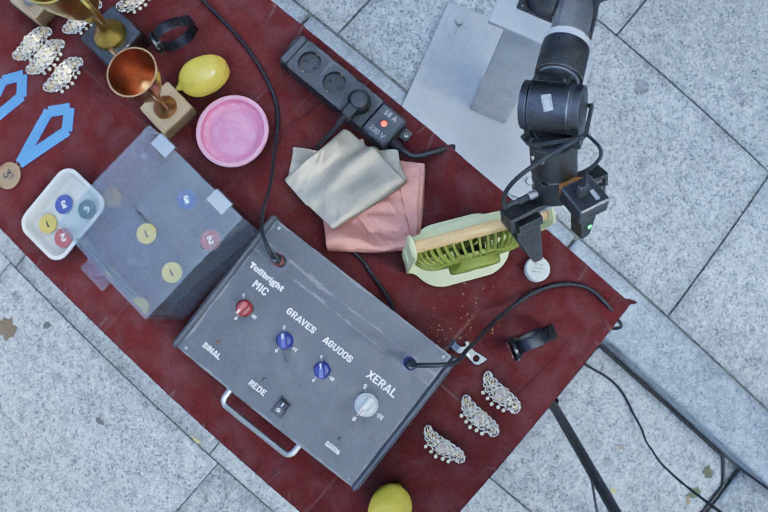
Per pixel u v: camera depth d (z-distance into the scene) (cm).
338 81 115.6
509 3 124.4
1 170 116.6
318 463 112.4
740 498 179.8
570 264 115.9
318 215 116.4
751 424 176.6
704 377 177.8
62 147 117.3
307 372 104.5
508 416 113.4
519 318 114.9
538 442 185.8
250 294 105.6
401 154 117.5
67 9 93.1
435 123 182.7
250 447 112.6
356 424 103.8
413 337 105.1
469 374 114.0
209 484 184.1
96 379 186.6
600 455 185.5
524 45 134.6
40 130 117.5
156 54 119.0
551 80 74.5
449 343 114.5
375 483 112.2
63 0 90.1
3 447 184.3
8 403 185.6
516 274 115.7
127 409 185.8
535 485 184.6
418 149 117.6
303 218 116.3
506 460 185.3
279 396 104.1
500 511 183.9
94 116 117.9
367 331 105.1
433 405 113.5
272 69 118.8
